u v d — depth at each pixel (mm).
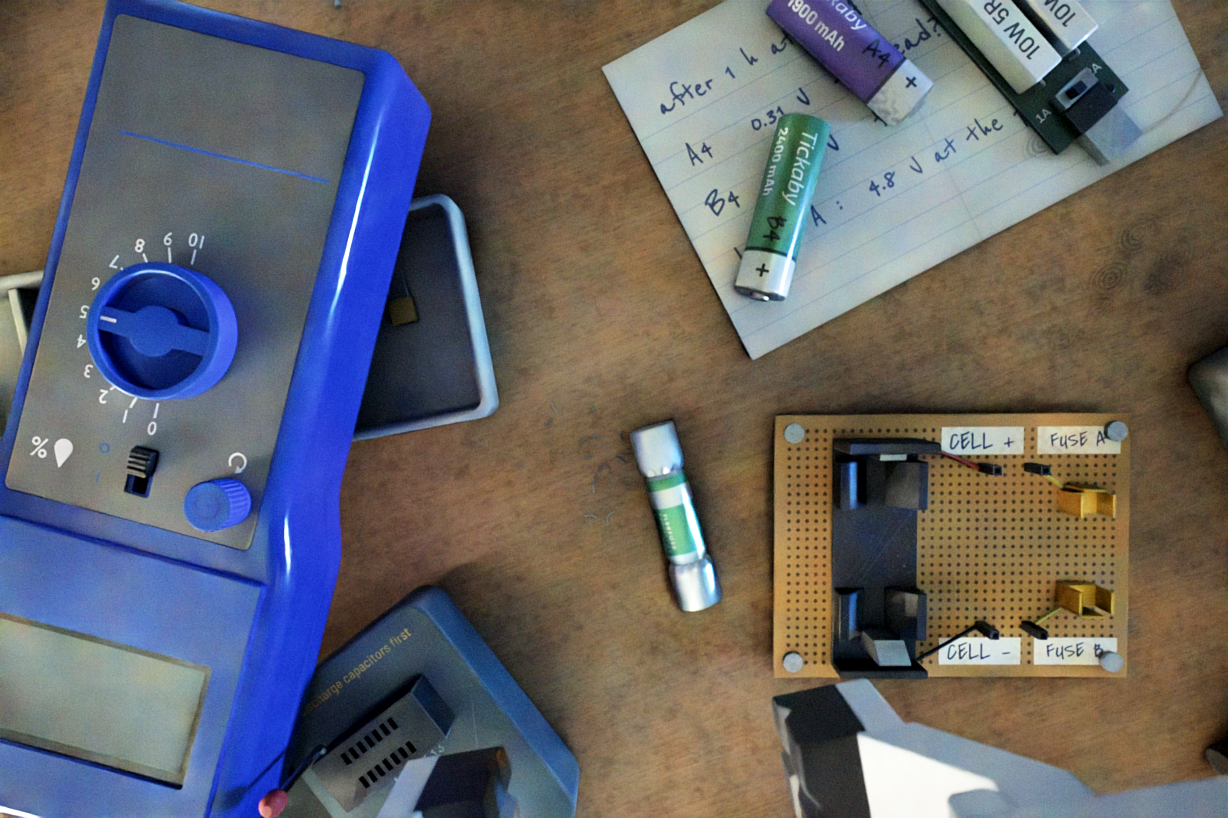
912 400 210
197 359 159
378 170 166
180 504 162
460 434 213
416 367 208
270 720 170
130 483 164
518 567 214
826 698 103
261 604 161
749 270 195
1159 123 204
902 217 206
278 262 161
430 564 215
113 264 163
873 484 200
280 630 164
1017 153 205
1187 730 213
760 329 208
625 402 212
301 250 161
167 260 162
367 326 182
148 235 163
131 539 163
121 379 156
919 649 204
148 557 161
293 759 195
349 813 196
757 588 213
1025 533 202
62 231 164
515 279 211
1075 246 207
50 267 164
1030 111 202
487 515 214
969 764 80
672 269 210
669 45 206
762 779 216
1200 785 60
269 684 165
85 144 163
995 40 194
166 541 163
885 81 191
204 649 161
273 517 162
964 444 201
